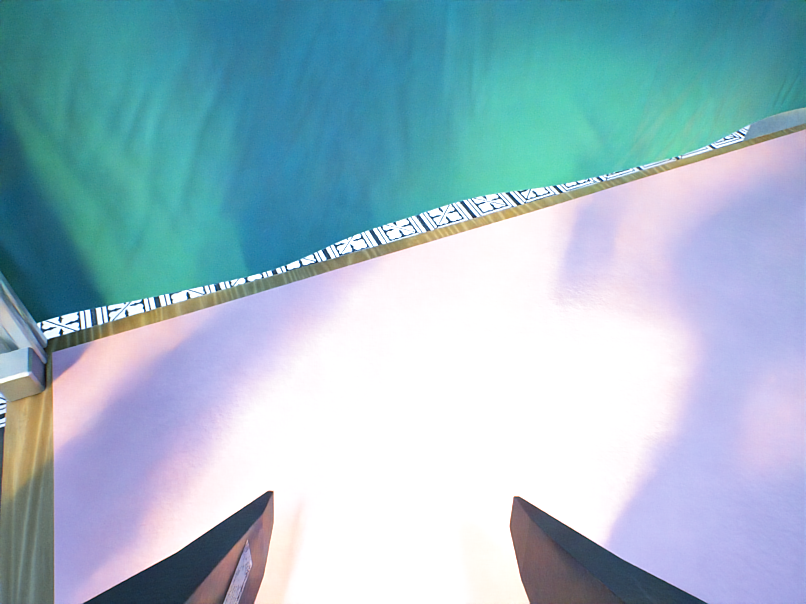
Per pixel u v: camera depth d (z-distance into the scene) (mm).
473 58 356
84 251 329
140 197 316
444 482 279
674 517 267
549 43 364
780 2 409
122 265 342
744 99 467
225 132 307
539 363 327
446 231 407
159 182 314
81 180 300
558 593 128
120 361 329
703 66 414
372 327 346
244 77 293
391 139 367
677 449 290
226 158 317
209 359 330
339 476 281
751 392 313
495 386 316
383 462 286
